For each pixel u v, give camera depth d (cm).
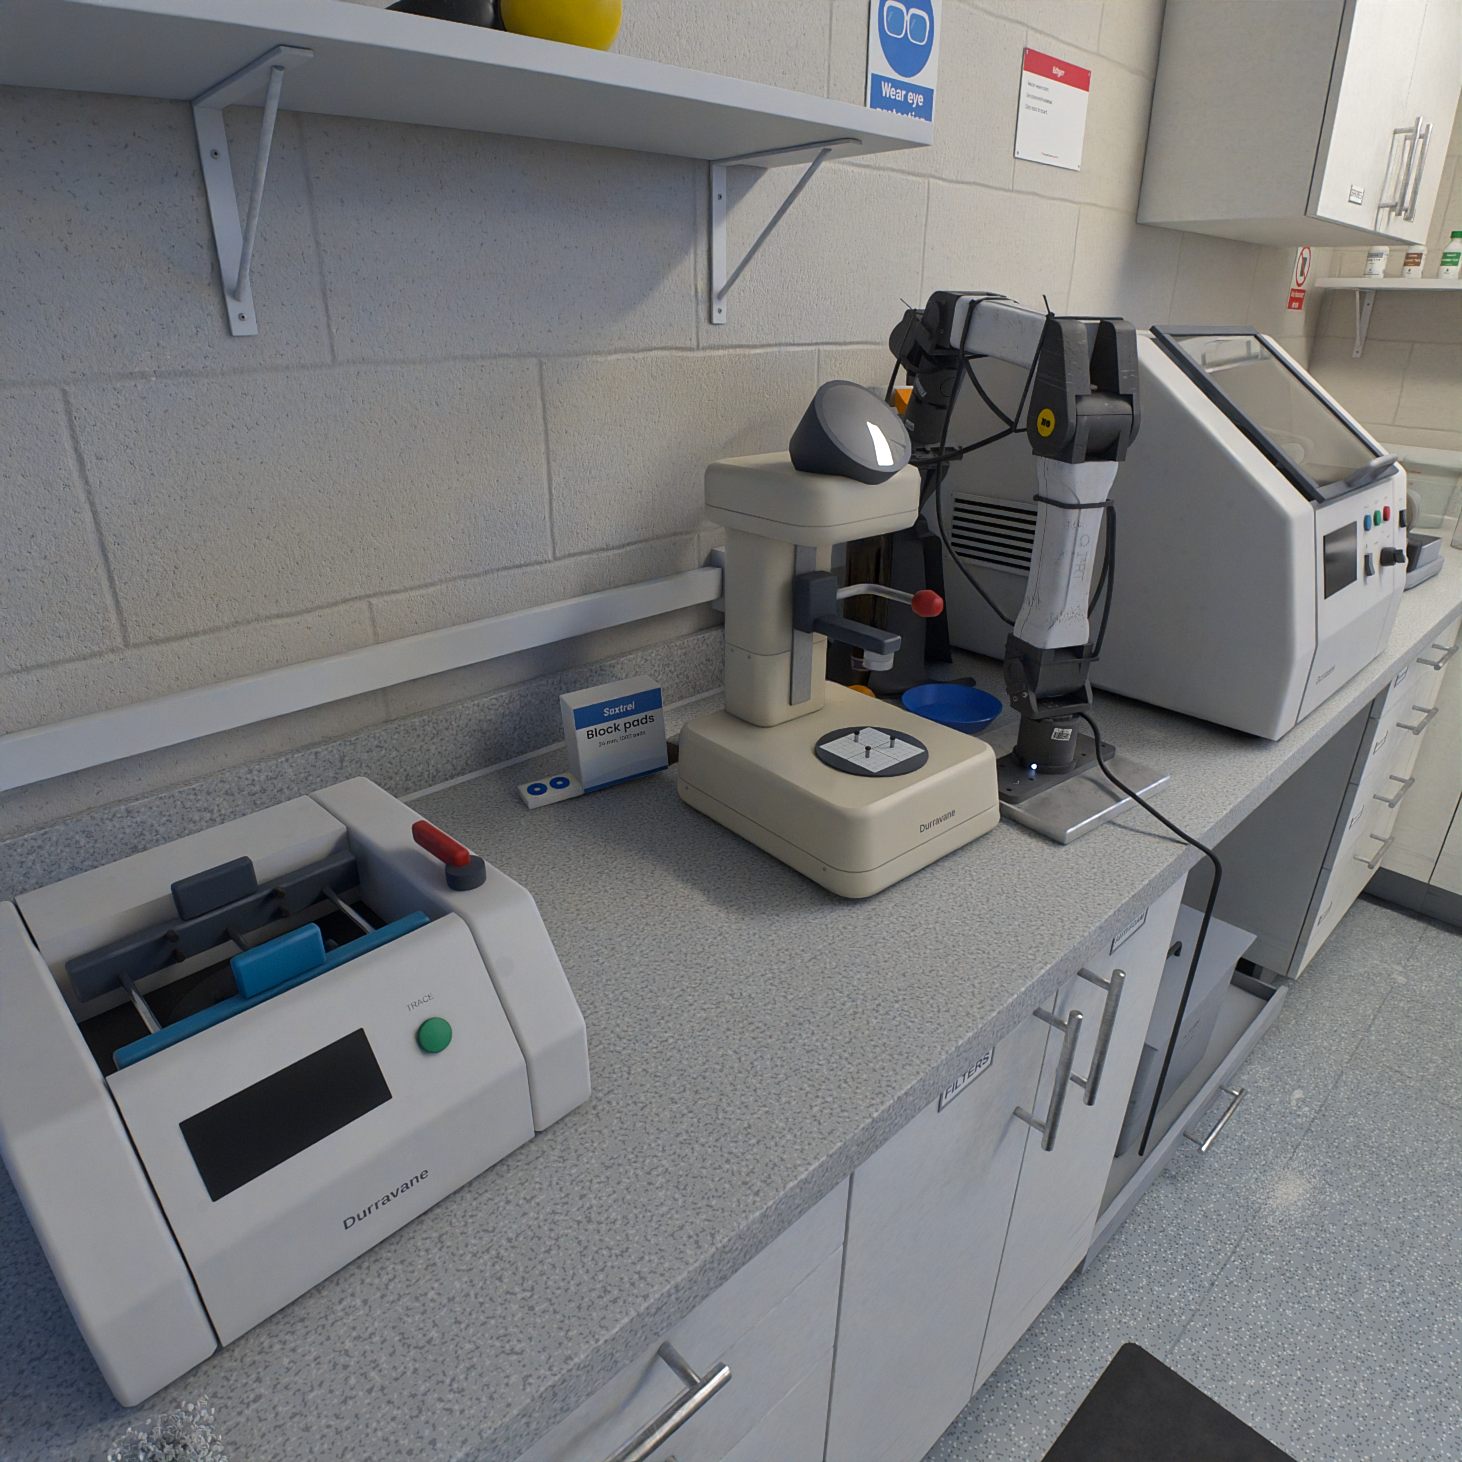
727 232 110.1
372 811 69.2
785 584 91.8
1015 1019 74.0
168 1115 44.9
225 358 78.5
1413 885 229.8
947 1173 83.0
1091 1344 133.6
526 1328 48.3
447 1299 49.8
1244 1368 129.5
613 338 104.0
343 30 56.3
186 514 80.2
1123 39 152.5
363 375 86.8
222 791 87.9
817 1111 62.0
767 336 119.4
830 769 88.6
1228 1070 170.2
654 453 112.9
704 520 121.8
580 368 102.4
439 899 59.1
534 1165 58.0
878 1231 76.3
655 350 108.4
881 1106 62.3
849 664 129.3
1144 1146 106.7
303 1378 45.7
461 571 100.2
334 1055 50.1
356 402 87.2
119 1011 58.3
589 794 103.0
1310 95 146.4
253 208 69.2
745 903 84.0
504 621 102.9
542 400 100.5
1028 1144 97.0
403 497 93.2
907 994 72.7
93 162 68.0
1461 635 202.7
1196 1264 144.9
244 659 87.4
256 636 87.5
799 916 82.2
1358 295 236.9
